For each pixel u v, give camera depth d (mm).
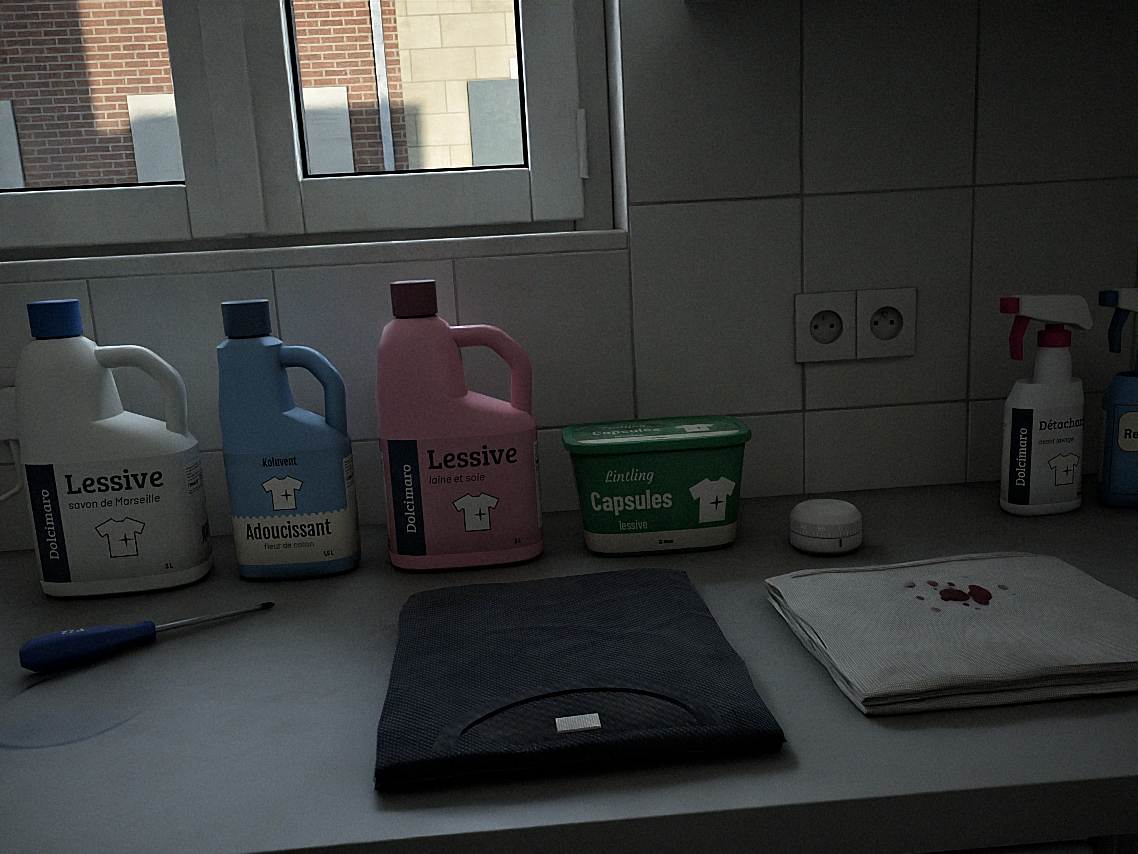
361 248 1107
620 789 587
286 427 952
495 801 581
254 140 1171
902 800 567
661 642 730
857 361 1167
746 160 1114
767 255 1136
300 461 955
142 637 834
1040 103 1125
